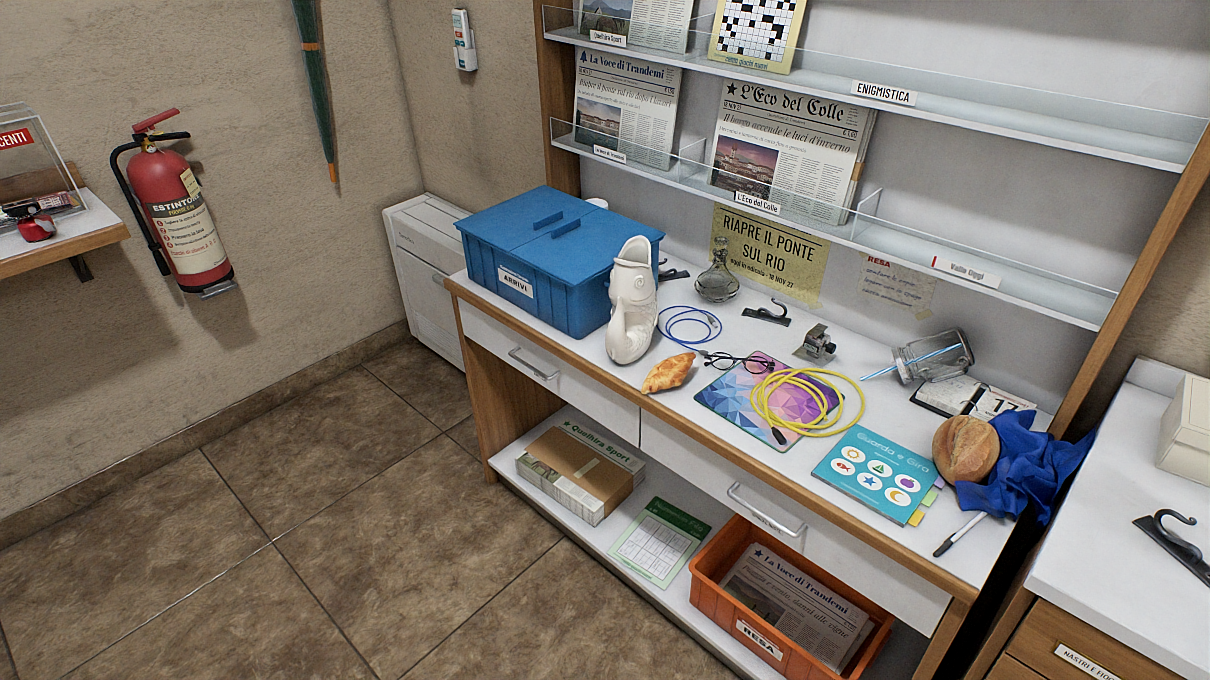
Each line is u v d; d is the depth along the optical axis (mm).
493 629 1734
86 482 2064
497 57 1901
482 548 1936
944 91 1112
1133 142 929
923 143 1173
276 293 2281
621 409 1391
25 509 1968
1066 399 1095
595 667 1648
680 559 1749
